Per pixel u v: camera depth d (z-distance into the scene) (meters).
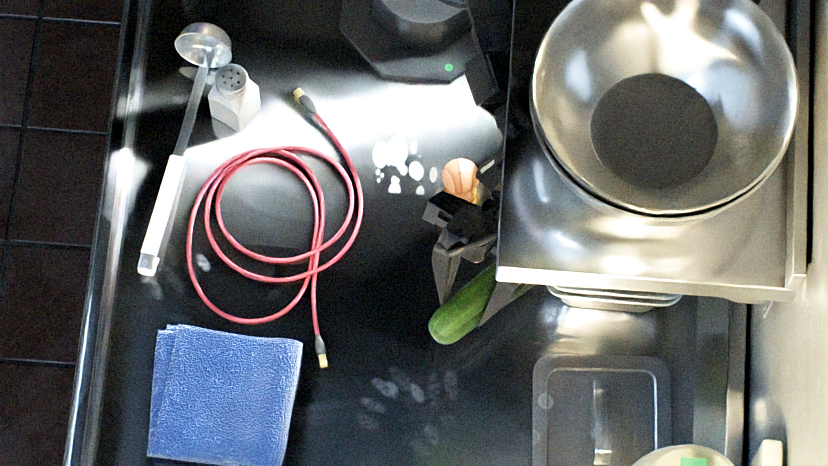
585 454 2.725
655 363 2.760
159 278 2.800
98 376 2.726
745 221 2.187
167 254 2.810
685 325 2.783
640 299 2.688
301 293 2.789
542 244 2.178
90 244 3.775
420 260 2.810
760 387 2.431
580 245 2.178
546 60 2.143
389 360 2.765
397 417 2.740
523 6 2.265
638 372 2.761
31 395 3.683
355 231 2.817
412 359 2.766
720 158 2.175
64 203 3.799
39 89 3.870
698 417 2.520
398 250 2.814
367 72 2.897
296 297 2.787
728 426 2.490
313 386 2.753
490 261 2.810
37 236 3.779
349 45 2.910
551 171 2.204
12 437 3.659
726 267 2.171
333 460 2.721
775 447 2.193
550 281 2.190
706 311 2.558
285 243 2.816
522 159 2.208
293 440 2.730
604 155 2.184
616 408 2.745
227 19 2.922
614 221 2.186
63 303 3.738
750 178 2.125
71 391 3.686
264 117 2.875
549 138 2.140
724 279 2.167
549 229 2.183
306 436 2.731
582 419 2.740
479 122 2.874
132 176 2.846
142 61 2.888
